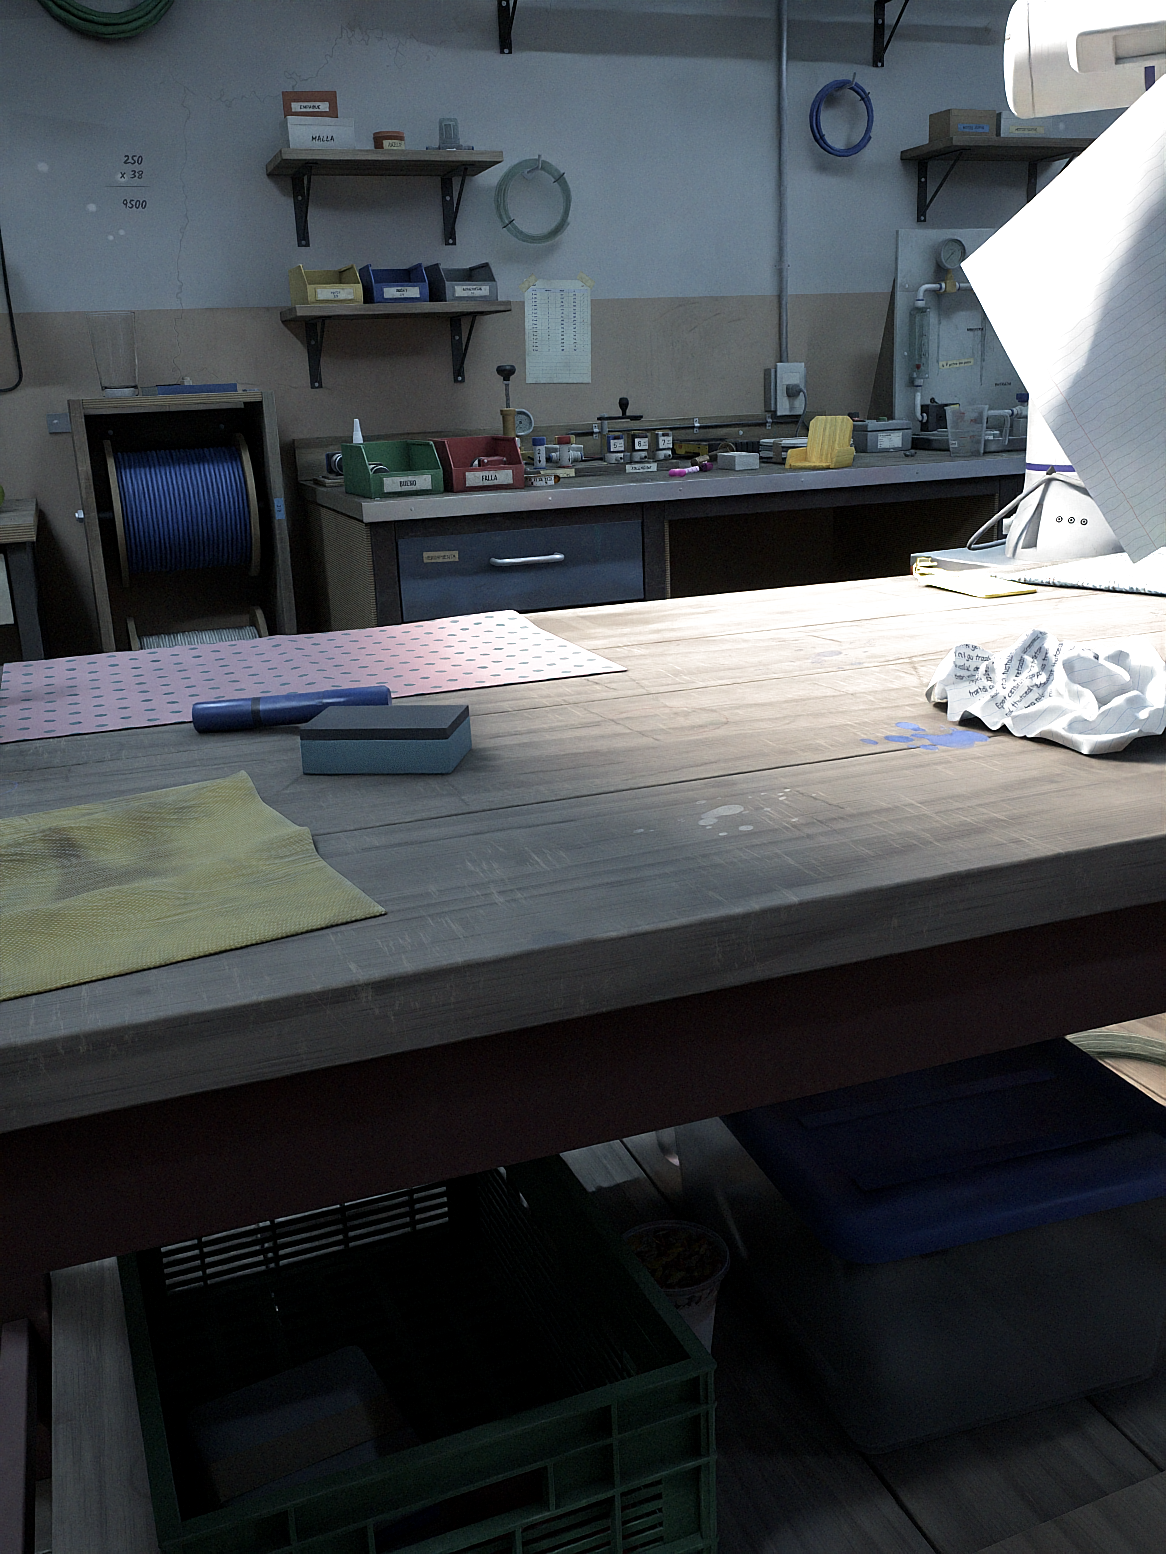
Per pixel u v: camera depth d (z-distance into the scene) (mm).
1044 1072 1170
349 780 812
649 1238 1112
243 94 2665
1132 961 741
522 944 566
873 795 742
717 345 3118
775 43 2996
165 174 2652
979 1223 972
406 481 2330
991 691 900
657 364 3080
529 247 2922
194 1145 583
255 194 2715
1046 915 650
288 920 598
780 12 2970
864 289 3208
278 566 2621
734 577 3273
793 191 3091
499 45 2803
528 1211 1364
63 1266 576
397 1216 1302
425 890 631
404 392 2906
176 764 864
